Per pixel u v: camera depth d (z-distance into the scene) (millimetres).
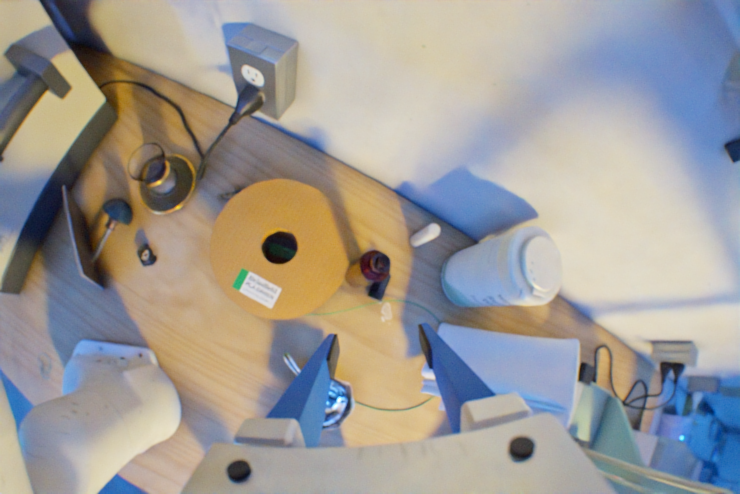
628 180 246
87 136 357
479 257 407
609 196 282
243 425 74
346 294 471
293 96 389
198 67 406
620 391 594
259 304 375
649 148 198
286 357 391
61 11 310
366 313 473
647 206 255
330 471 52
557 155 280
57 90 180
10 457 74
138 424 261
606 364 592
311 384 106
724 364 395
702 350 417
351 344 458
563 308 579
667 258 295
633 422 595
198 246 428
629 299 441
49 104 248
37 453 123
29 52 145
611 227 323
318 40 284
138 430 257
